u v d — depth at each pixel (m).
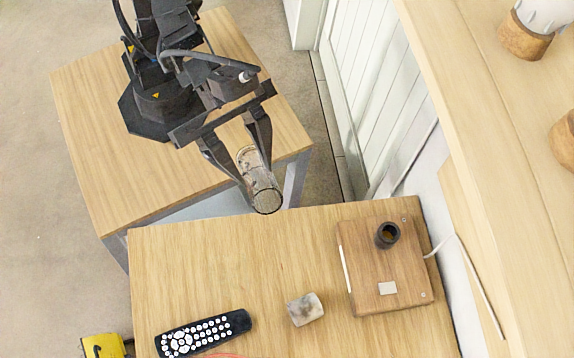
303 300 0.819
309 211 0.930
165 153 0.936
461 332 0.867
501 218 0.332
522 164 0.354
